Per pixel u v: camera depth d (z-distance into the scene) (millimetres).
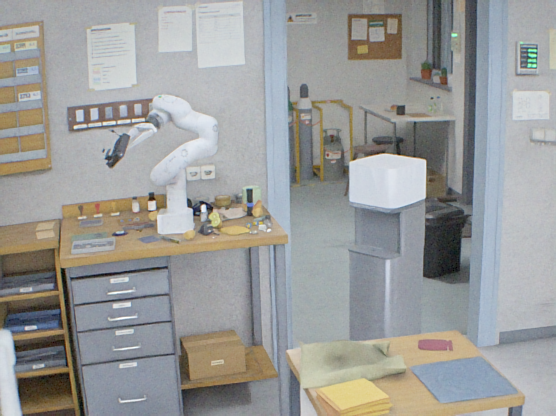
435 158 7991
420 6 7954
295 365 2351
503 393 2186
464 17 6878
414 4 7931
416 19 8001
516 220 4456
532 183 4393
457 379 2257
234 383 4314
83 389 3529
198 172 3870
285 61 3793
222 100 3804
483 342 4689
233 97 3812
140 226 3598
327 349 2357
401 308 4230
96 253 3298
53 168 3714
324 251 6238
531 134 4259
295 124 8288
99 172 3783
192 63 3695
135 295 3419
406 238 4092
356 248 4181
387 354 2411
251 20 3682
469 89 7025
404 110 7354
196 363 3911
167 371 3589
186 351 3914
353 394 2130
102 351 3474
